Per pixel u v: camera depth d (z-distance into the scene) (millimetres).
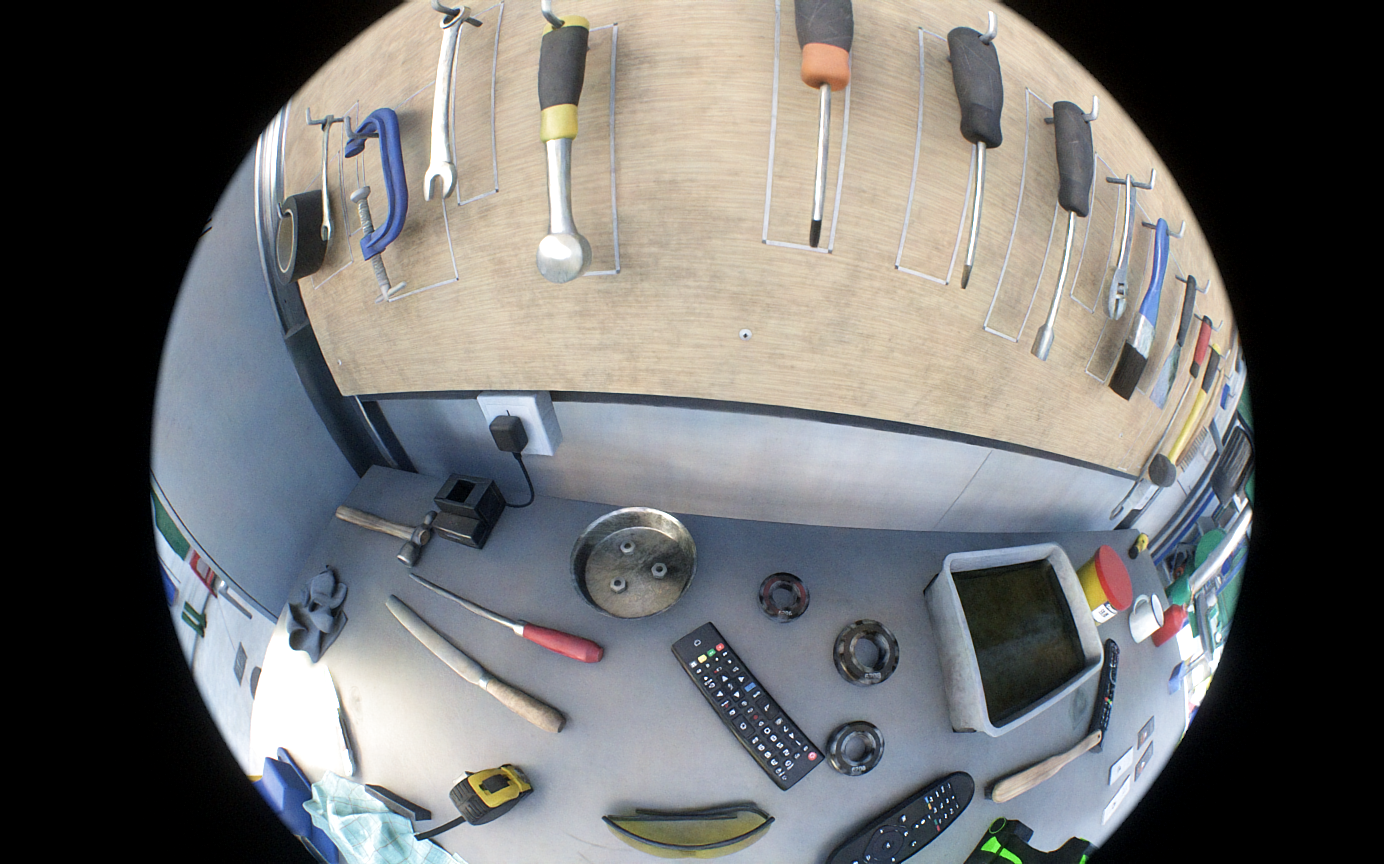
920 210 148
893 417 273
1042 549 310
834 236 177
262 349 187
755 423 518
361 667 220
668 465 608
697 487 642
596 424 555
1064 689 157
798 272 200
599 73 100
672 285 218
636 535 412
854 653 294
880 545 417
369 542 363
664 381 278
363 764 123
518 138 131
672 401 335
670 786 210
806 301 214
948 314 196
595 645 298
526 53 74
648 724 257
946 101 78
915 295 193
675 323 239
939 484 562
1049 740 152
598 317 240
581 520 439
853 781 202
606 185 165
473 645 291
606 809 184
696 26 72
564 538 415
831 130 123
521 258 203
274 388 242
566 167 127
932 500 597
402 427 620
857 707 263
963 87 51
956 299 186
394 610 290
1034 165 81
